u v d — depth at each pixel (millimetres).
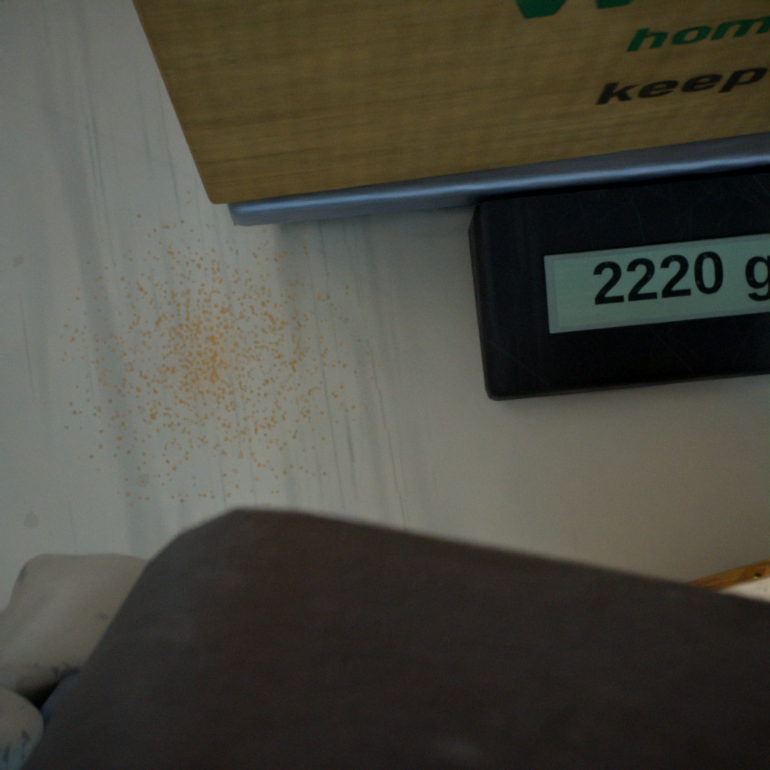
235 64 398
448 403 570
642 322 550
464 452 568
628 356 553
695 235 547
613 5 392
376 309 574
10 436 566
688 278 548
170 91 414
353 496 566
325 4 366
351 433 568
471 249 562
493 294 547
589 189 551
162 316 572
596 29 410
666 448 570
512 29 400
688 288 548
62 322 572
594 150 533
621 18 404
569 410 571
